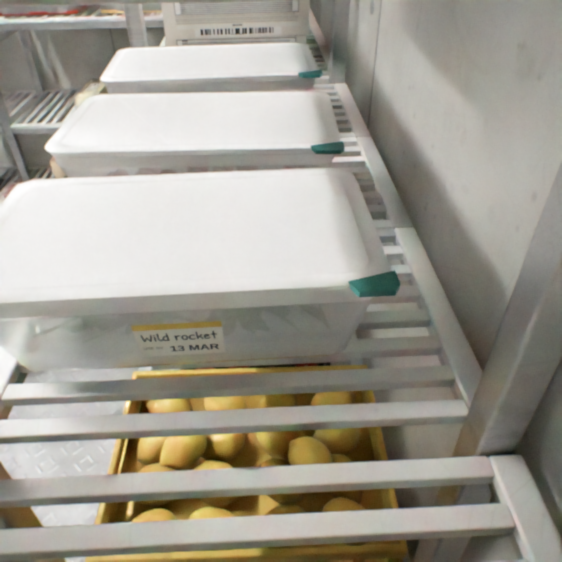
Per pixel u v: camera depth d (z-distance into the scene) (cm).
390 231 59.6
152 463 74.3
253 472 35.6
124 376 169.7
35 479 35.3
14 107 214.6
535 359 30.3
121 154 54.6
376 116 84.4
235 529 32.5
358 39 96.7
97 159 55.1
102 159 55.1
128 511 71.5
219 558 60.8
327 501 72.3
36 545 31.8
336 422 38.9
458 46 49.2
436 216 57.2
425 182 60.6
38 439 38.5
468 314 49.2
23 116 204.1
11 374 43.1
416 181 64.0
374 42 83.8
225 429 38.8
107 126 59.3
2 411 42.4
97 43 220.3
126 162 55.4
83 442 149.9
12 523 40.9
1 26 174.0
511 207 40.0
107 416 39.4
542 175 35.4
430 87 57.6
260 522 32.8
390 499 66.2
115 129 58.6
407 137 67.2
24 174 209.2
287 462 73.1
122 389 41.5
